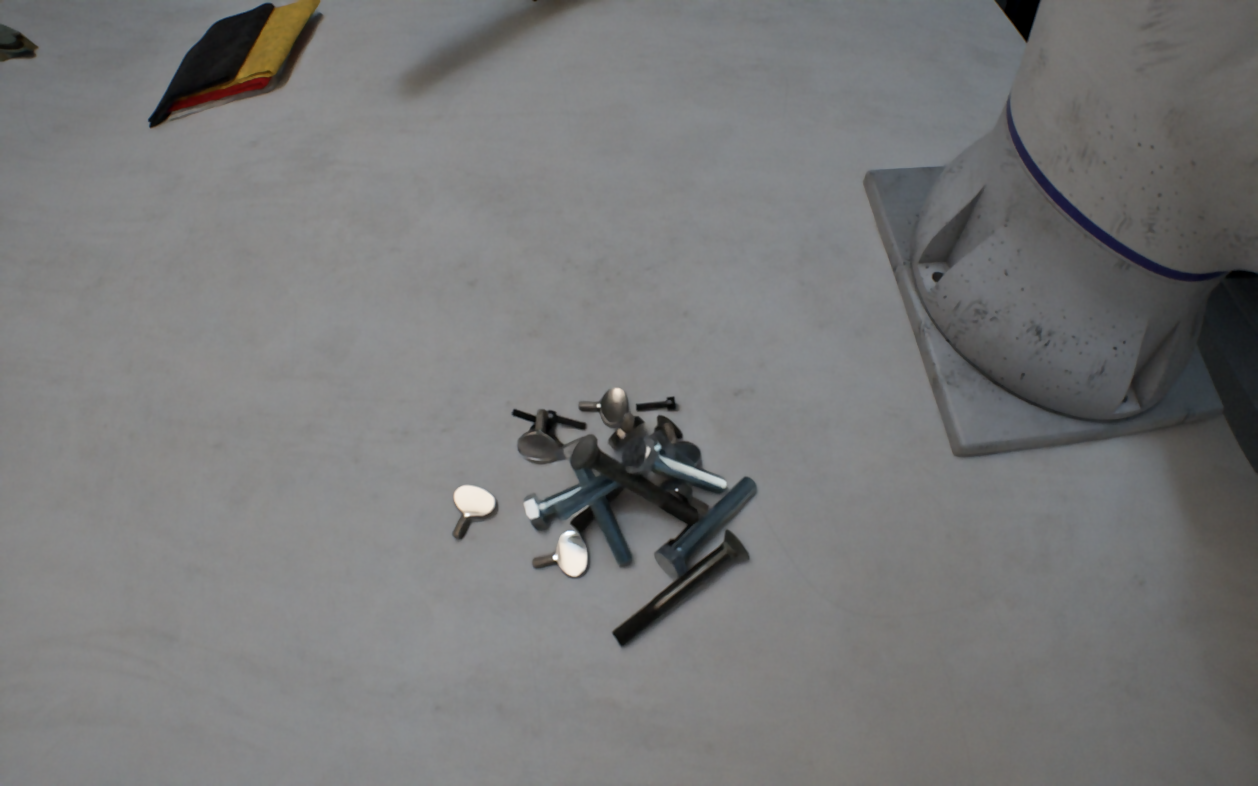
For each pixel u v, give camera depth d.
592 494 0.336
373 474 0.383
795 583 0.350
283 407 0.404
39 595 0.345
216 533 0.366
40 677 0.324
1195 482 0.367
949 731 0.313
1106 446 0.382
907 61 0.549
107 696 0.317
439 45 0.568
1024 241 0.340
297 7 0.579
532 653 0.336
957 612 0.341
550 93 0.533
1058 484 0.372
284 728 0.316
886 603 0.344
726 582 0.351
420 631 0.341
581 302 0.437
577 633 0.340
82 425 0.400
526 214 0.473
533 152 0.502
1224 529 0.351
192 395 0.409
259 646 0.337
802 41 0.561
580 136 0.509
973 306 0.372
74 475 0.382
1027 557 0.353
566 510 0.331
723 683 0.328
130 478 0.382
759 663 0.332
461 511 0.365
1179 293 0.299
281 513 0.372
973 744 0.309
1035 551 0.354
